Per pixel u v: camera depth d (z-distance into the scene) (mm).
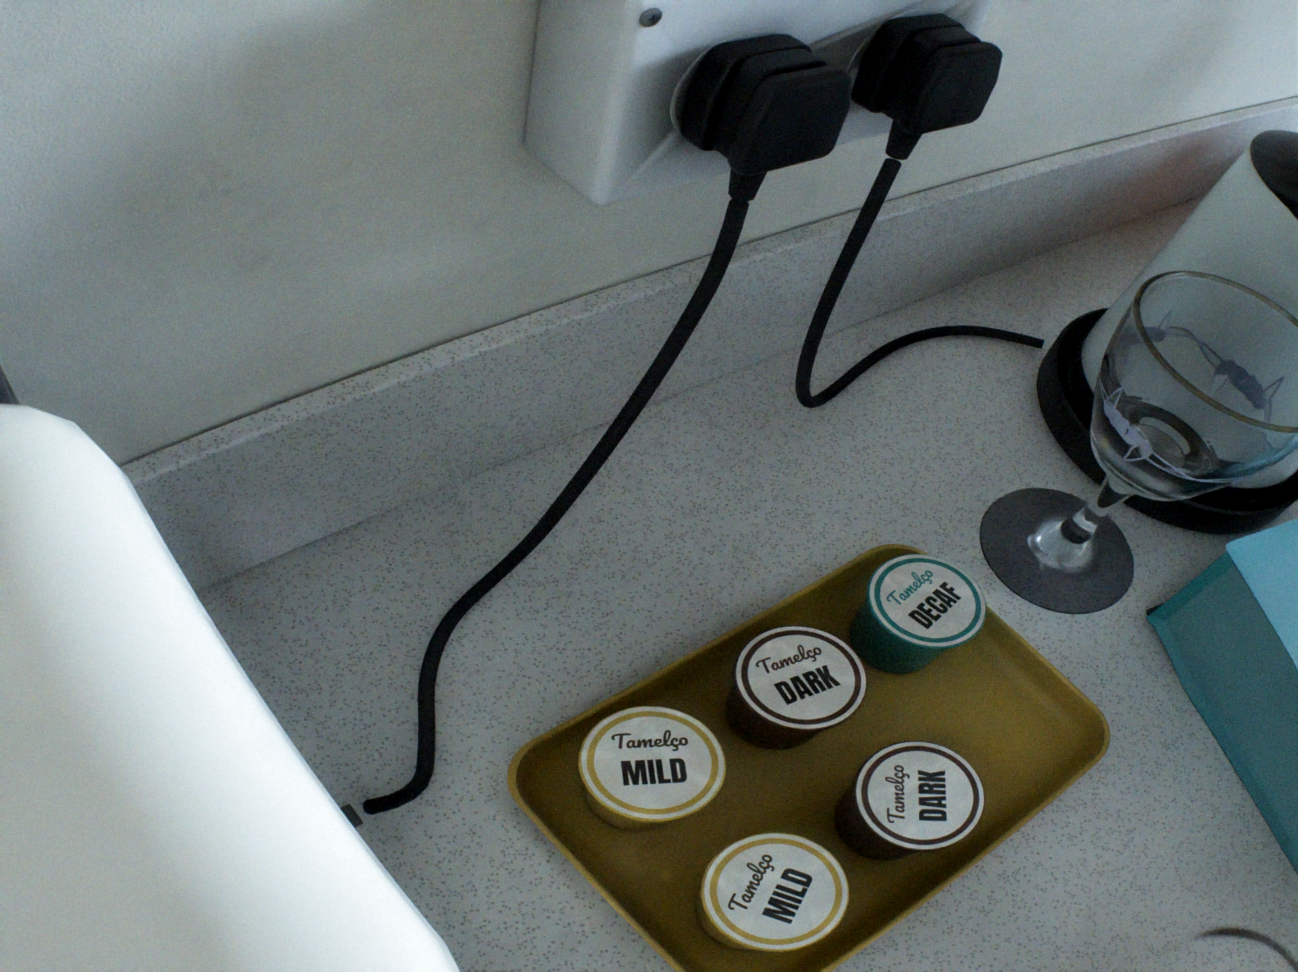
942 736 399
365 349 359
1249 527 486
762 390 506
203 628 105
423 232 327
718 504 460
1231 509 472
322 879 85
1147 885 367
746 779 378
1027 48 428
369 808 326
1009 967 341
